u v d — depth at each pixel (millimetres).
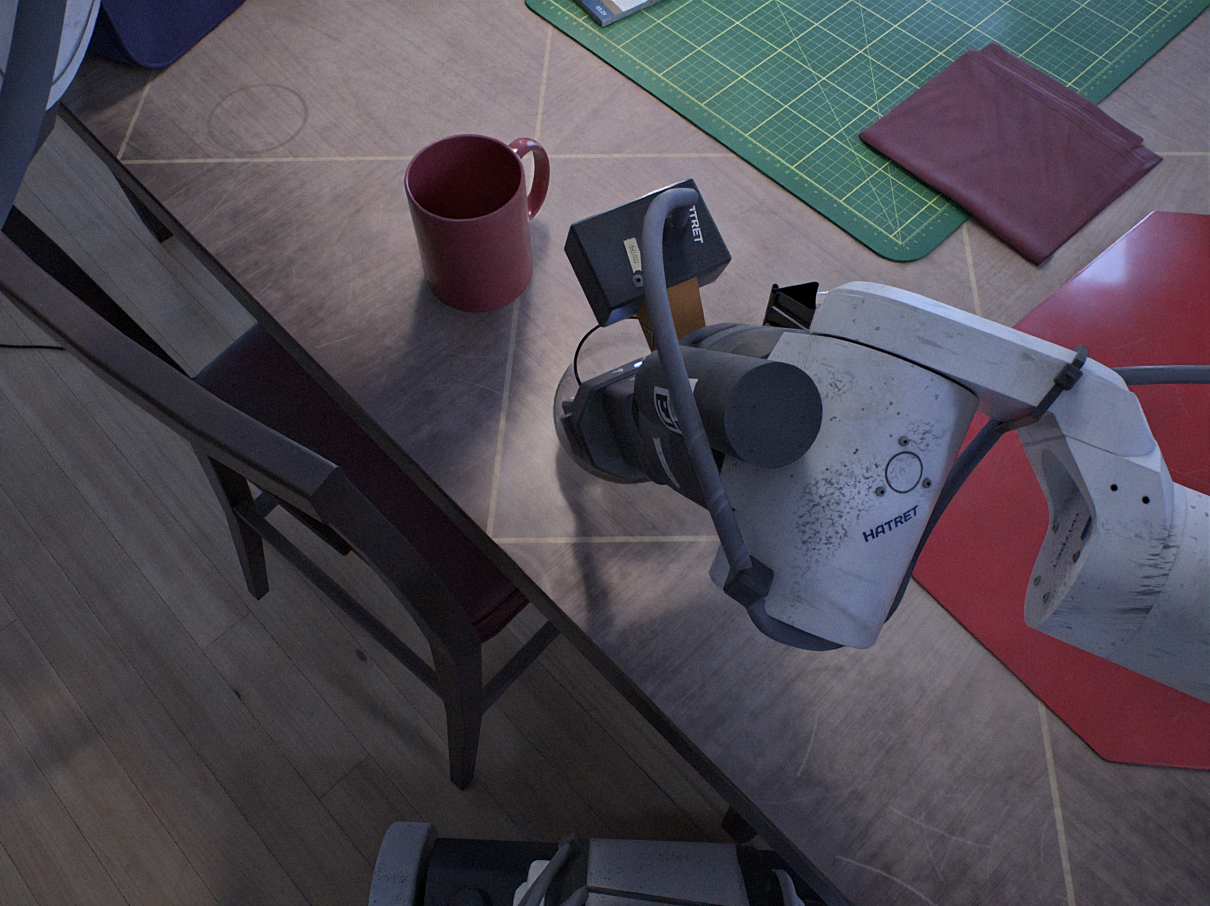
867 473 324
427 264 691
